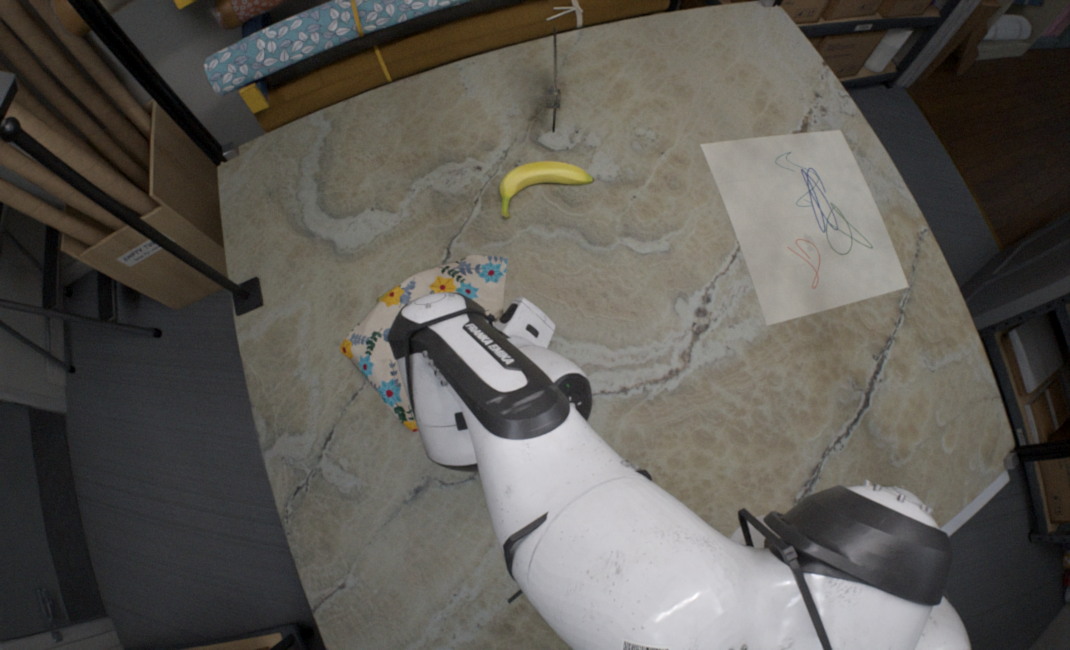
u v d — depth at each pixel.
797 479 0.786
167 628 1.330
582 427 0.332
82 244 1.147
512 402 0.329
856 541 0.202
